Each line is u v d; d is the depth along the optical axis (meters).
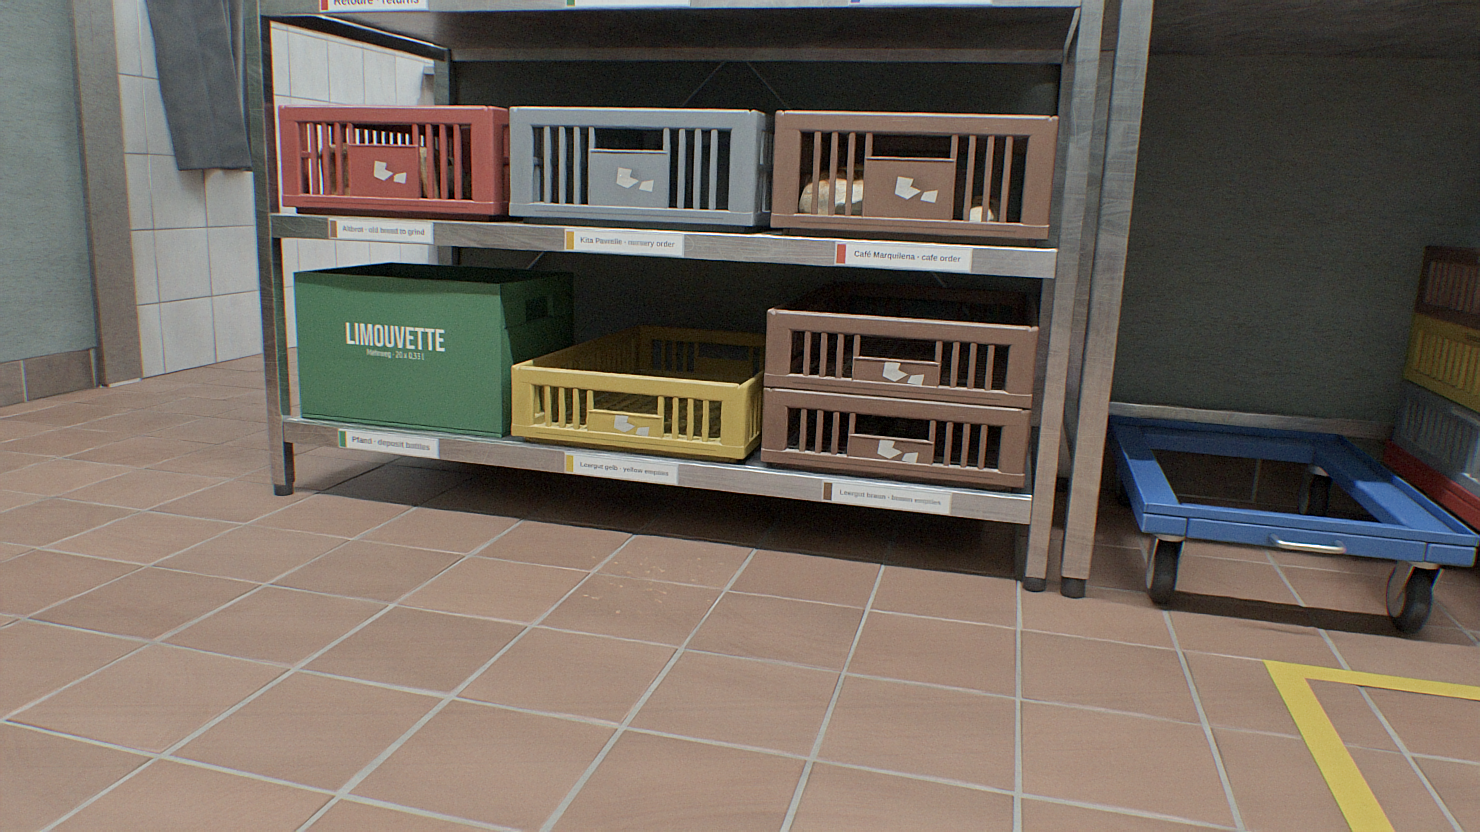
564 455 1.690
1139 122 1.361
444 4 1.591
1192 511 1.405
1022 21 1.636
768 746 1.080
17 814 0.911
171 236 2.900
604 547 1.656
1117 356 2.039
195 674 1.182
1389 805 1.002
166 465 2.018
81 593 1.399
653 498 1.924
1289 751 1.099
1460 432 1.607
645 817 0.949
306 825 0.918
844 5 1.440
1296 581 1.611
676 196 2.175
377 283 1.755
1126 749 1.095
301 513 1.765
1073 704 1.192
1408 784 1.040
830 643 1.331
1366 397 1.937
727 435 1.625
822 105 2.089
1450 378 1.648
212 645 1.259
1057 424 1.476
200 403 2.574
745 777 1.020
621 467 1.668
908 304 2.125
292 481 1.865
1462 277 1.636
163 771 0.987
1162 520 1.418
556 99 2.231
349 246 3.698
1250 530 1.390
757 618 1.401
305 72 3.381
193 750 1.029
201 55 2.842
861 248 1.498
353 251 3.723
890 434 1.809
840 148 2.039
